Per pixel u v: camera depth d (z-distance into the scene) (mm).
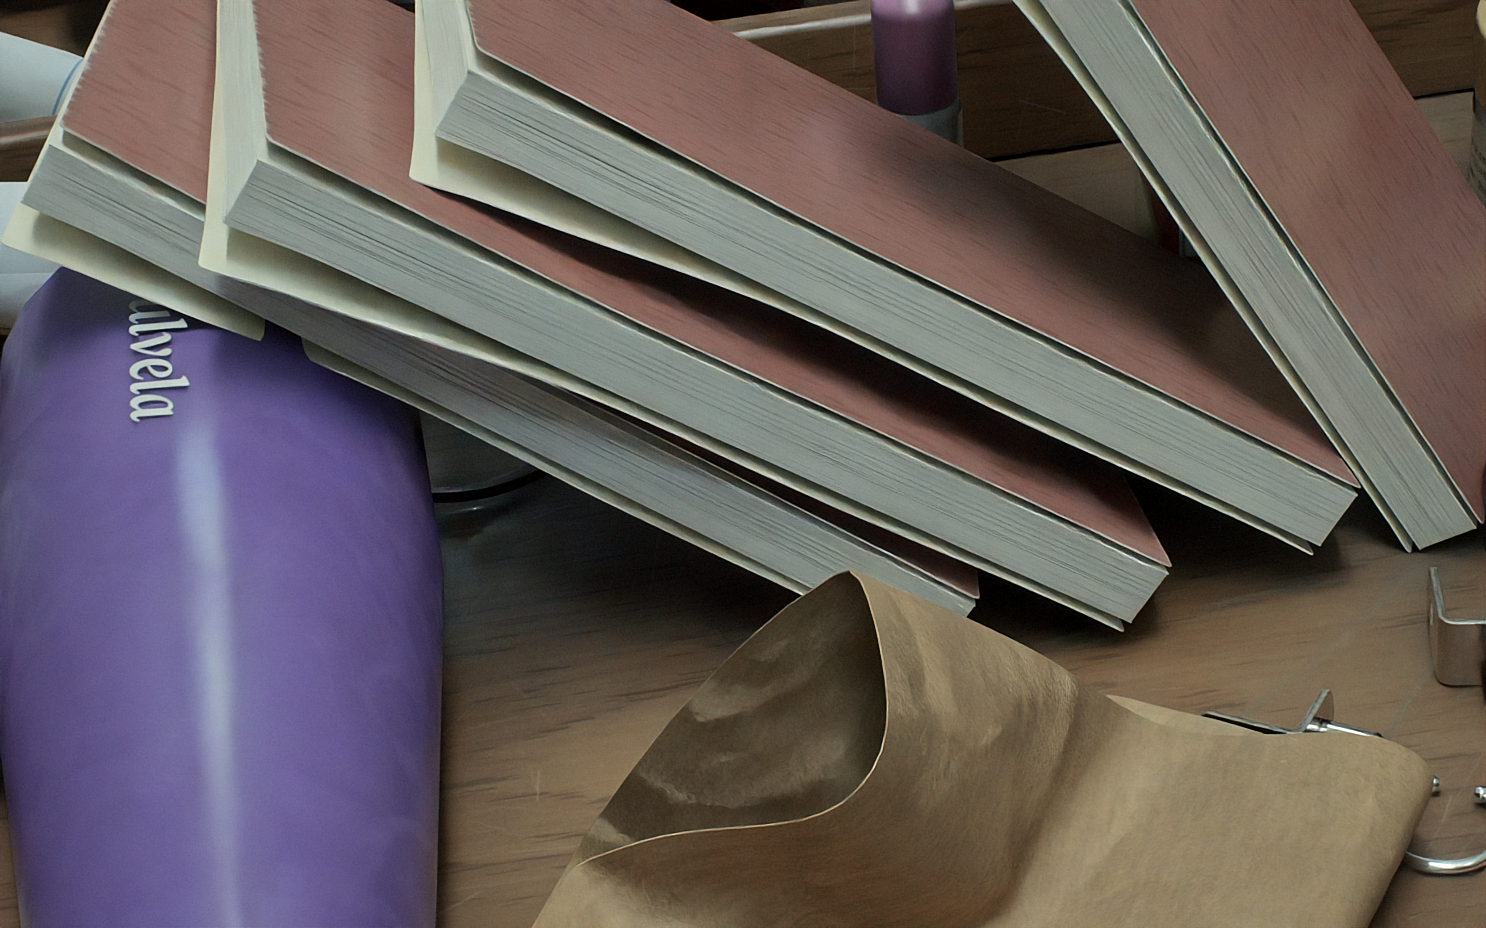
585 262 555
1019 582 581
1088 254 637
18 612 528
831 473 564
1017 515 573
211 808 479
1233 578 606
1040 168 742
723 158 558
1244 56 598
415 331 542
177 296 558
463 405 564
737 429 557
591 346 546
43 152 550
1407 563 605
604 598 618
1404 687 574
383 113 563
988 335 566
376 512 541
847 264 557
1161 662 587
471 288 537
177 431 536
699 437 560
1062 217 654
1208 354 616
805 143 599
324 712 499
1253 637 590
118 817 481
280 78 549
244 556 516
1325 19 647
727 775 517
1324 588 601
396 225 530
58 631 515
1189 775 538
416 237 531
